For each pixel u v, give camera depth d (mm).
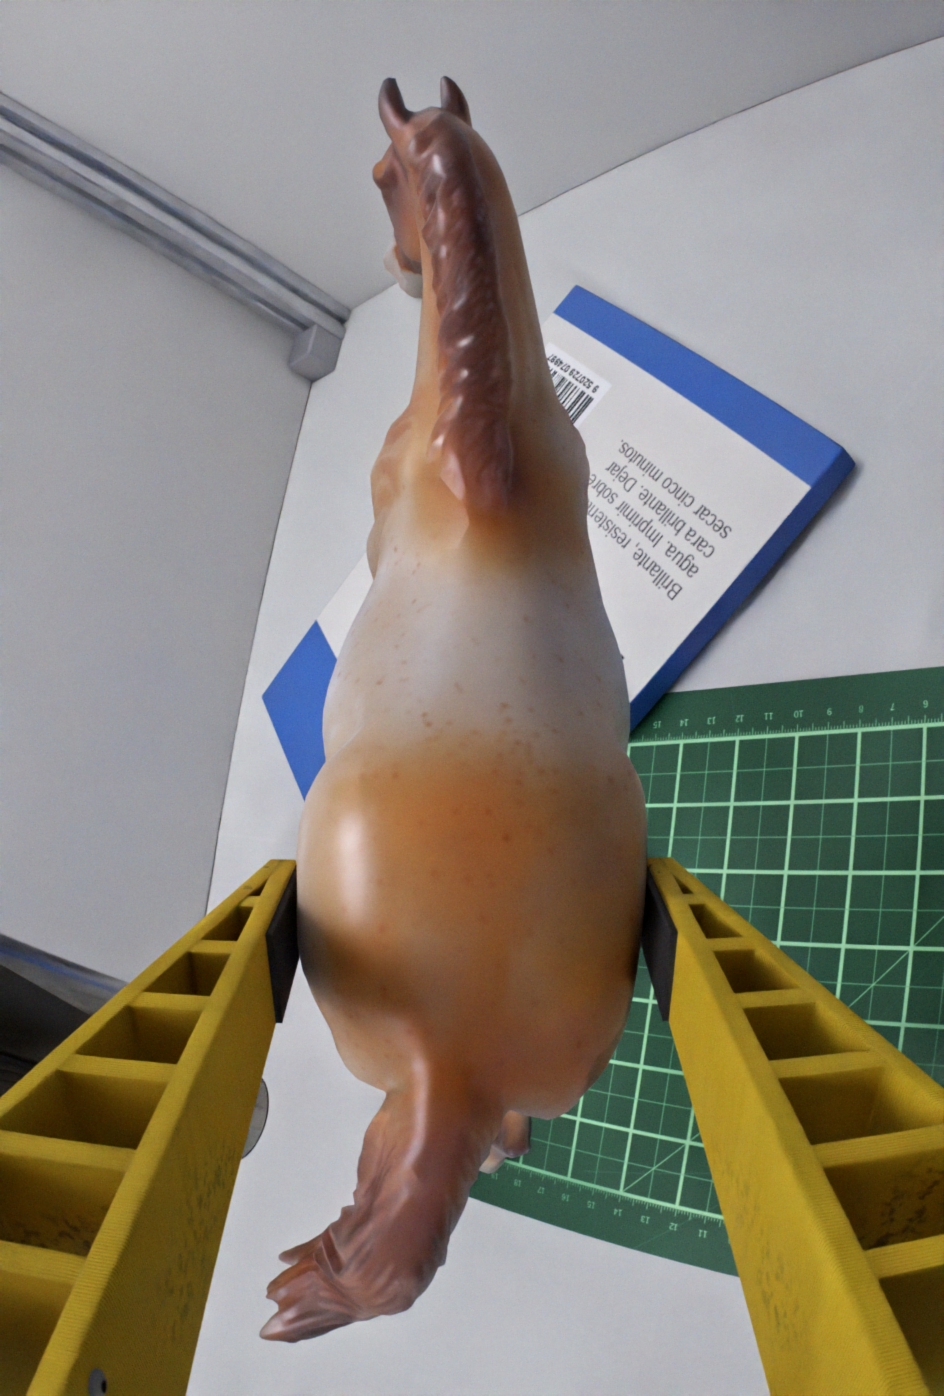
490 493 147
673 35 422
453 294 147
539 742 128
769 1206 75
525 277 154
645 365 435
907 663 323
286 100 491
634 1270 316
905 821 304
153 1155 72
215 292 629
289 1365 413
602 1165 340
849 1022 93
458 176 146
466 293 145
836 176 406
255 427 647
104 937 518
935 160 367
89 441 546
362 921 121
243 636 622
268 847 548
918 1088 80
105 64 455
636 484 415
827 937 311
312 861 126
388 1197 119
